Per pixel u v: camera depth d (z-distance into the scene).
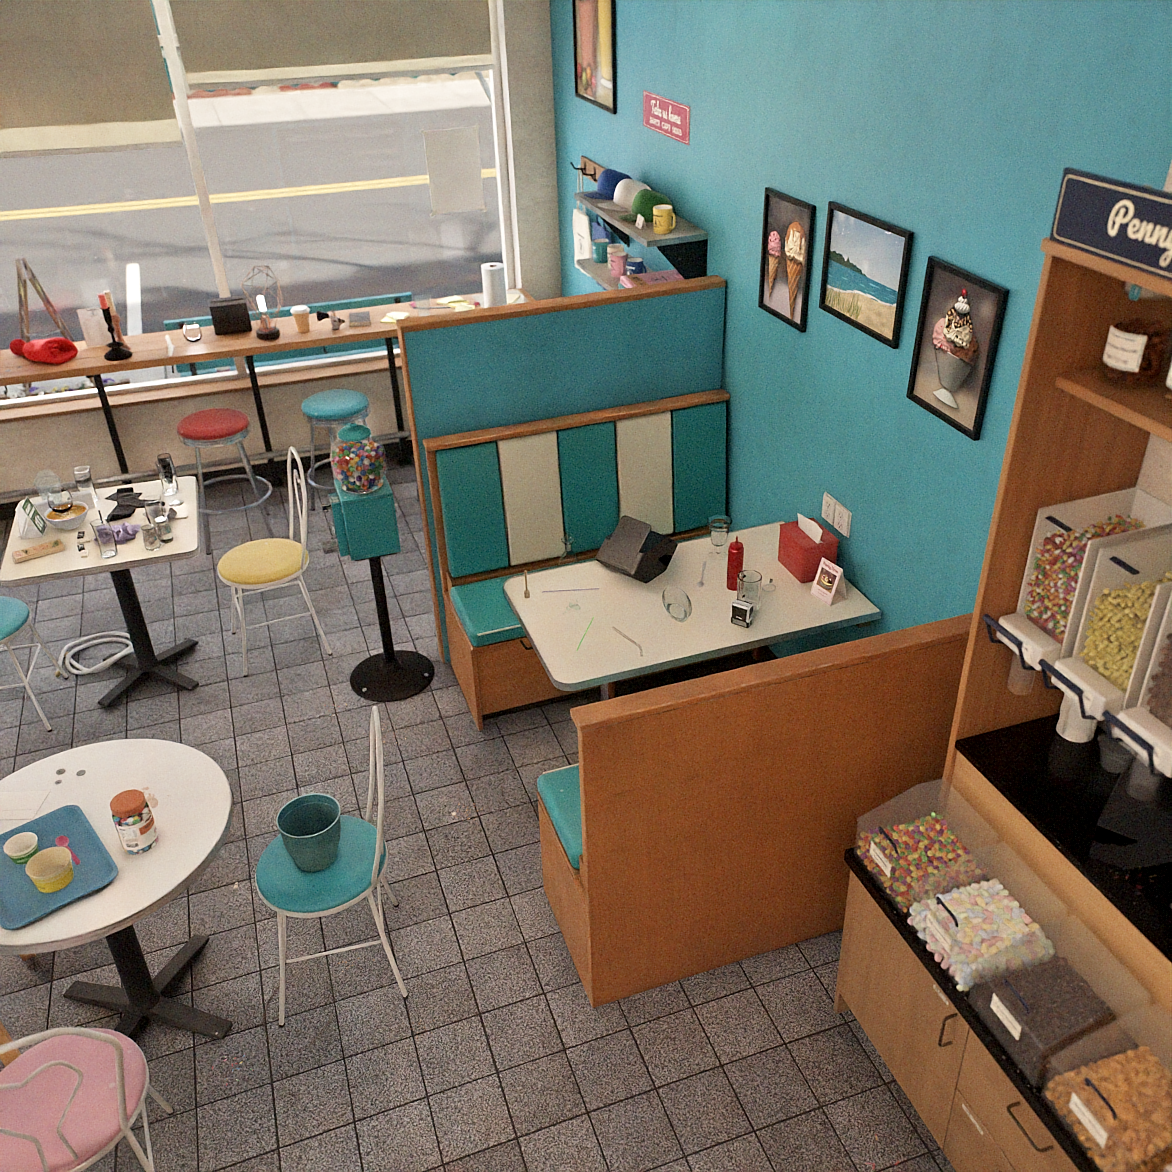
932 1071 2.813
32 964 3.581
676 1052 3.219
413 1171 2.955
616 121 5.231
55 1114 2.634
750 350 4.353
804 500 4.165
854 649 3.012
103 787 3.146
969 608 3.318
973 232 2.982
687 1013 3.327
